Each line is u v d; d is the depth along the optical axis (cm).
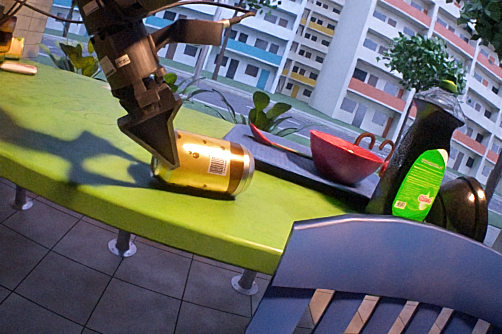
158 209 28.9
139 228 28.4
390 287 25.3
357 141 131.5
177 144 31.6
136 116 24.3
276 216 36.9
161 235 28.6
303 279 23.3
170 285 118.5
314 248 23.2
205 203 33.8
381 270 25.0
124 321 91.0
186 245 28.9
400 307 25.9
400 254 25.0
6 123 32.9
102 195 27.7
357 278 24.6
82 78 80.8
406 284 25.4
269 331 24.1
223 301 120.2
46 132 35.7
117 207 27.8
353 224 23.9
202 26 28.0
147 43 27.3
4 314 69.4
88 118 47.8
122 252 125.9
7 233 101.2
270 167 53.5
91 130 42.9
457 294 25.0
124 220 28.2
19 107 40.2
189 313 107.0
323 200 49.2
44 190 27.4
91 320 84.8
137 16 25.5
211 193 37.0
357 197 53.0
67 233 121.8
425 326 25.8
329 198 51.3
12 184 134.0
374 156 67.1
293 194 47.0
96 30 24.4
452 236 25.0
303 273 23.2
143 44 26.8
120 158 37.2
